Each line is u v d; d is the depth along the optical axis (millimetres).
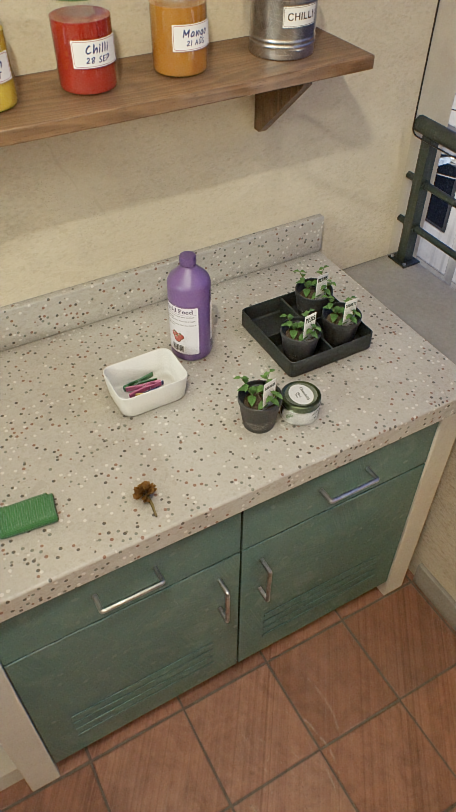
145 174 1399
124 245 1483
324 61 1216
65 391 1386
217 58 1224
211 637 1579
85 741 1595
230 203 1554
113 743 1697
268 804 1604
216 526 1272
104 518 1163
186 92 1110
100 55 1056
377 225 1849
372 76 1528
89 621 1261
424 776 1650
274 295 1627
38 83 1132
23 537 1134
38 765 1539
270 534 1401
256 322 1545
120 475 1230
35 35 1135
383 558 1808
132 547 1132
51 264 1423
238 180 1525
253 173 1533
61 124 1037
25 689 1302
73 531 1143
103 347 1485
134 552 1145
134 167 1377
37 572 1087
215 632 1572
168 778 1642
